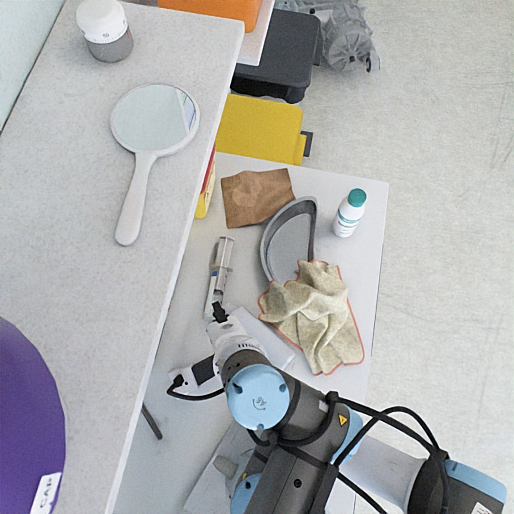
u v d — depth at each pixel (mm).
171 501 756
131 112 542
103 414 430
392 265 1871
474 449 1624
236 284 894
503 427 1652
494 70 2254
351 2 2026
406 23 2355
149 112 543
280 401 424
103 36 537
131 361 448
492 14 2393
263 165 992
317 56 1487
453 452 1619
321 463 443
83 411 431
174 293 885
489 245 1911
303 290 833
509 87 2218
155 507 753
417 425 1650
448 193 1997
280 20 1531
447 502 426
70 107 555
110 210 506
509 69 2259
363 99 2172
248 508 441
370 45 2041
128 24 606
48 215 503
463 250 1901
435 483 494
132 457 779
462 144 2091
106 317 463
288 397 428
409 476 513
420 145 2084
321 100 2165
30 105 555
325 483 433
